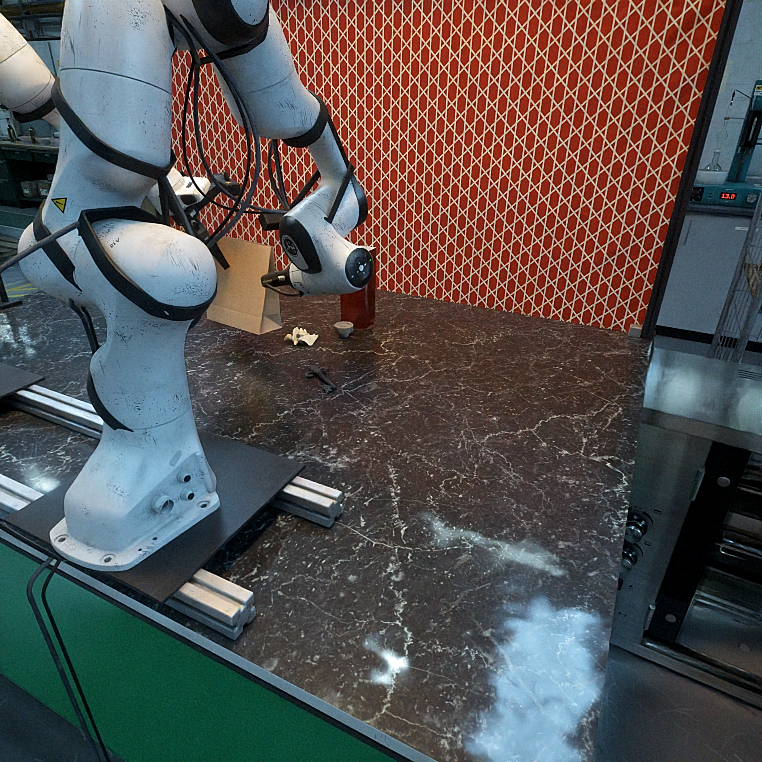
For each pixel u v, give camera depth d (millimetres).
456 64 1390
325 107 844
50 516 736
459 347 1366
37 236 598
